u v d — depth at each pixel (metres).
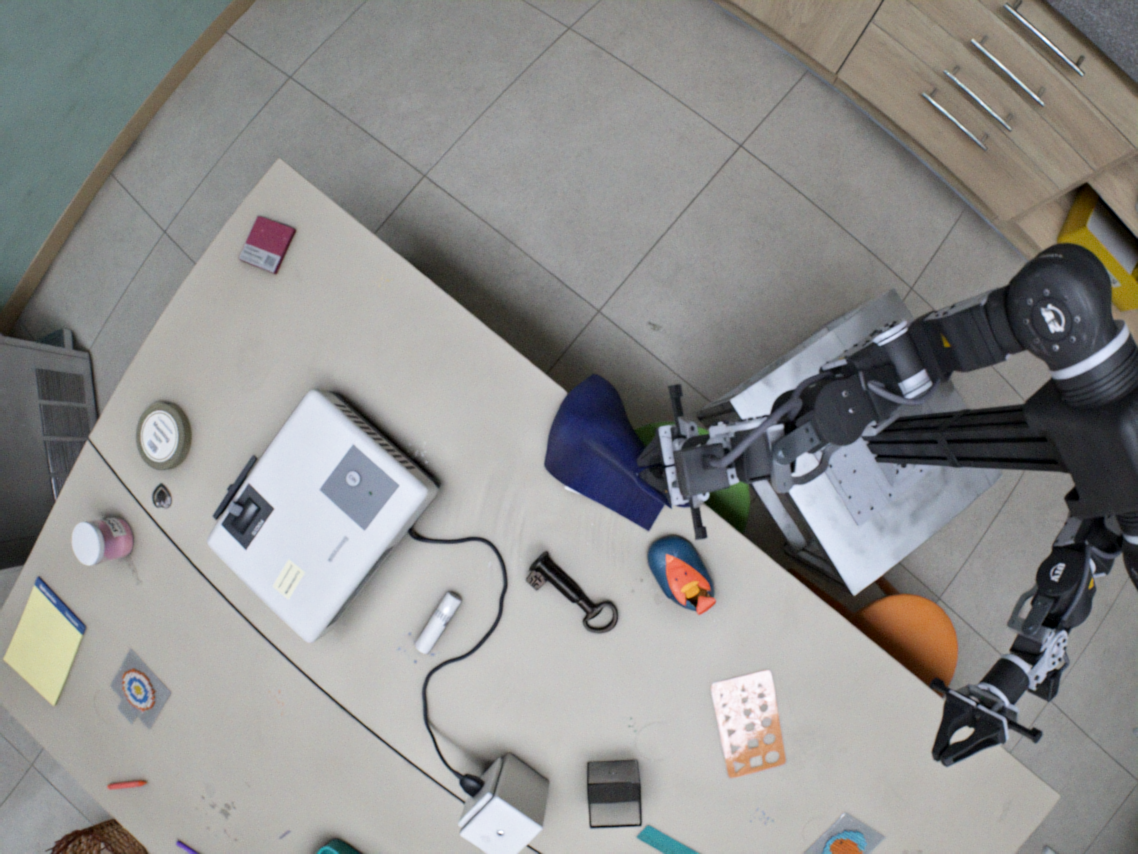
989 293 0.615
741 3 1.588
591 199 1.741
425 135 1.747
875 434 1.169
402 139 1.746
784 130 1.750
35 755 1.674
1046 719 1.693
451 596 0.948
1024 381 1.729
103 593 0.967
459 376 0.982
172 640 0.965
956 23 1.134
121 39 1.434
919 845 0.956
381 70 1.754
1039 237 1.574
